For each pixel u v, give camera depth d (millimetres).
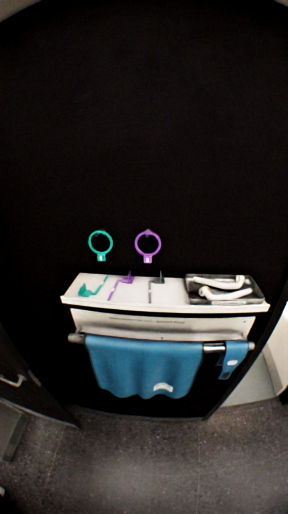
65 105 406
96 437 1113
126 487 678
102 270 631
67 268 644
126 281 589
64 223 570
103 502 514
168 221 534
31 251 632
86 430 1166
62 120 428
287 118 343
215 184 472
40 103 401
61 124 433
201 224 526
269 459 680
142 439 1118
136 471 828
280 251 528
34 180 515
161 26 259
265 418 1097
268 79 296
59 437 1051
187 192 492
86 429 1175
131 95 387
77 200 534
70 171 496
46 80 363
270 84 303
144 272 616
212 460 854
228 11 175
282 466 544
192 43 284
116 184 503
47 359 974
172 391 757
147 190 502
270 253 536
